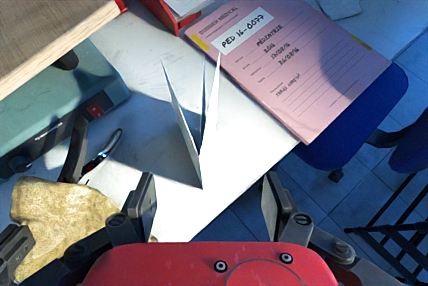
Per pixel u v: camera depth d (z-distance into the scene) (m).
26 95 0.379
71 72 0.393
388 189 1.147
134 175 0.420
